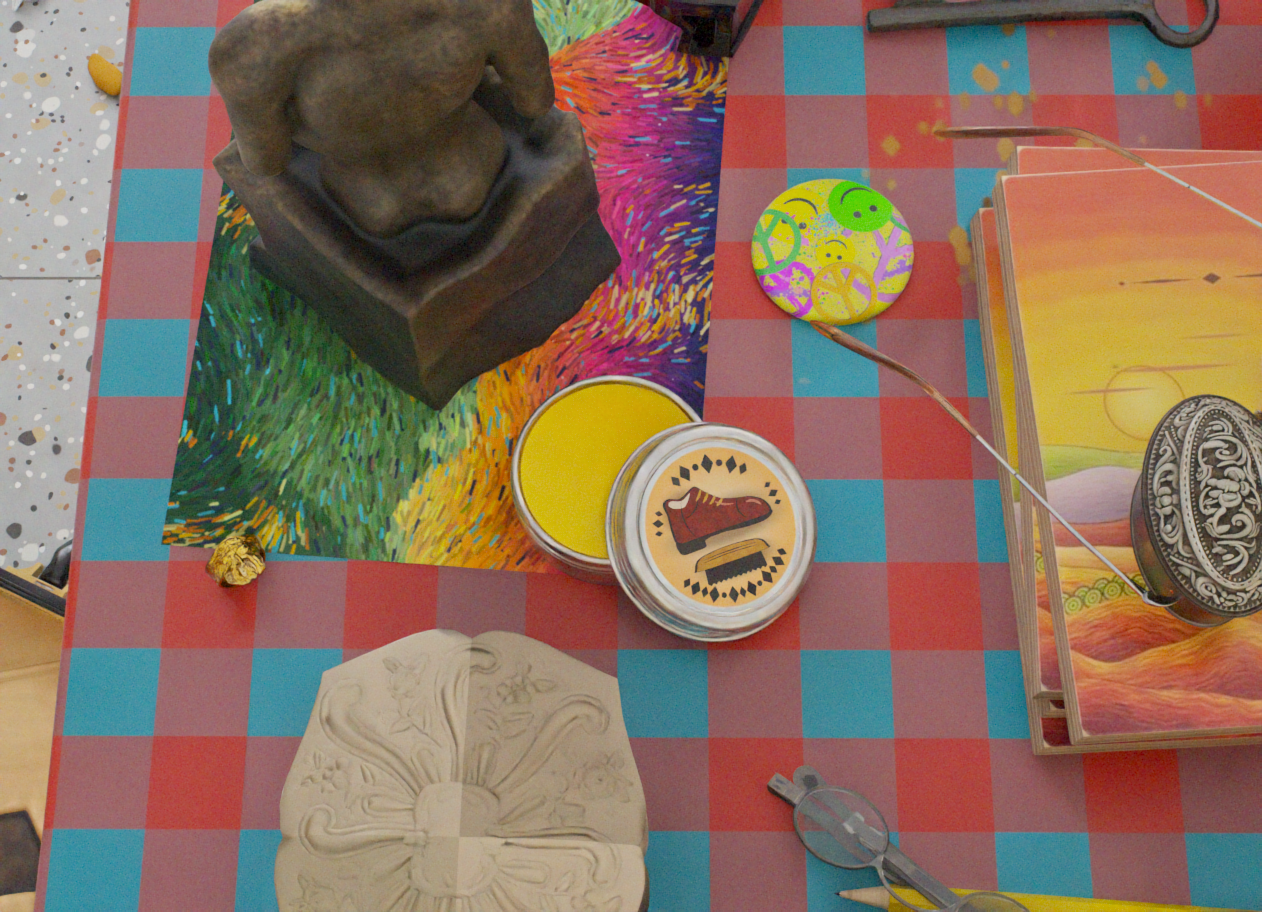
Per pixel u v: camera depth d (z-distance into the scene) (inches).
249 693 27.71
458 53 24.35
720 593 27.31
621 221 30.20
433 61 24.35
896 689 27.62
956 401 29.12
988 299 29.23
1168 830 26.89
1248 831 26.87
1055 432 27.16
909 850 26.84
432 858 24.54
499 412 29.13
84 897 26.75
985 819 26.97
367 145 25.46
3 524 60.34
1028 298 27.86
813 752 27.32
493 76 27.79
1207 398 25.99
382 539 28.46
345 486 28.75
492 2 24.16
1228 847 26.80
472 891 24.40
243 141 24.83
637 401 28.34
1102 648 26.09
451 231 27.52
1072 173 28.55
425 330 27.12
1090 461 27.01
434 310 27.05
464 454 28.90
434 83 24.59
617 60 31.19
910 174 30.44
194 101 31.04
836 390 29.20
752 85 31.02
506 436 28.99
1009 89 30.94
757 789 27.15
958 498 28.59
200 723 27.57
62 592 57.91
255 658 27.89
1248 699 25.84
